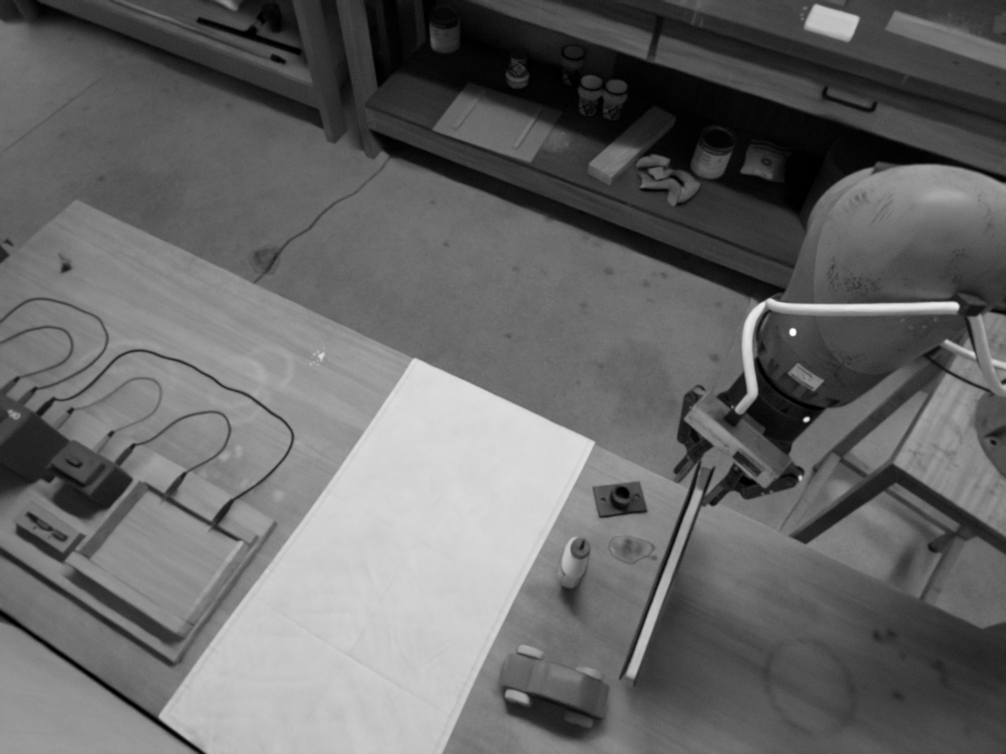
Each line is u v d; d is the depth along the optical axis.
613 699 0.797
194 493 0.906
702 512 0.918
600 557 0.884
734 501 1.830
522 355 2.064
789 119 2.164
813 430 1.946
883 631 0.841
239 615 0.839
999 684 0.811
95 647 0.818
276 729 0.774
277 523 0.901
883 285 0.461
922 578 1.729
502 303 2.166
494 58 2.426
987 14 1.479
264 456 0.951
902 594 0.865
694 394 0.654
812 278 0.511
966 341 1.207
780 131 2.210
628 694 0.800
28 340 1.047
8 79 2.715
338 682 0.801
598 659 0.819
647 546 0.893
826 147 2.177
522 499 0.923
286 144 2.539
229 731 0.773
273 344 1.049
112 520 0.866
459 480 0.936
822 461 1.821
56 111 2.618
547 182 2.162
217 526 0.883
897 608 0.856
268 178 2.444
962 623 0.847
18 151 2.499
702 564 0.881
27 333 1.053
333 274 2.218
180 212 2.351
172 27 2.496
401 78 2.359
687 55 1.591
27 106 2.631
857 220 0.474
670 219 2.034
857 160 1.953
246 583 0.860
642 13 1.565
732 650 0.827
